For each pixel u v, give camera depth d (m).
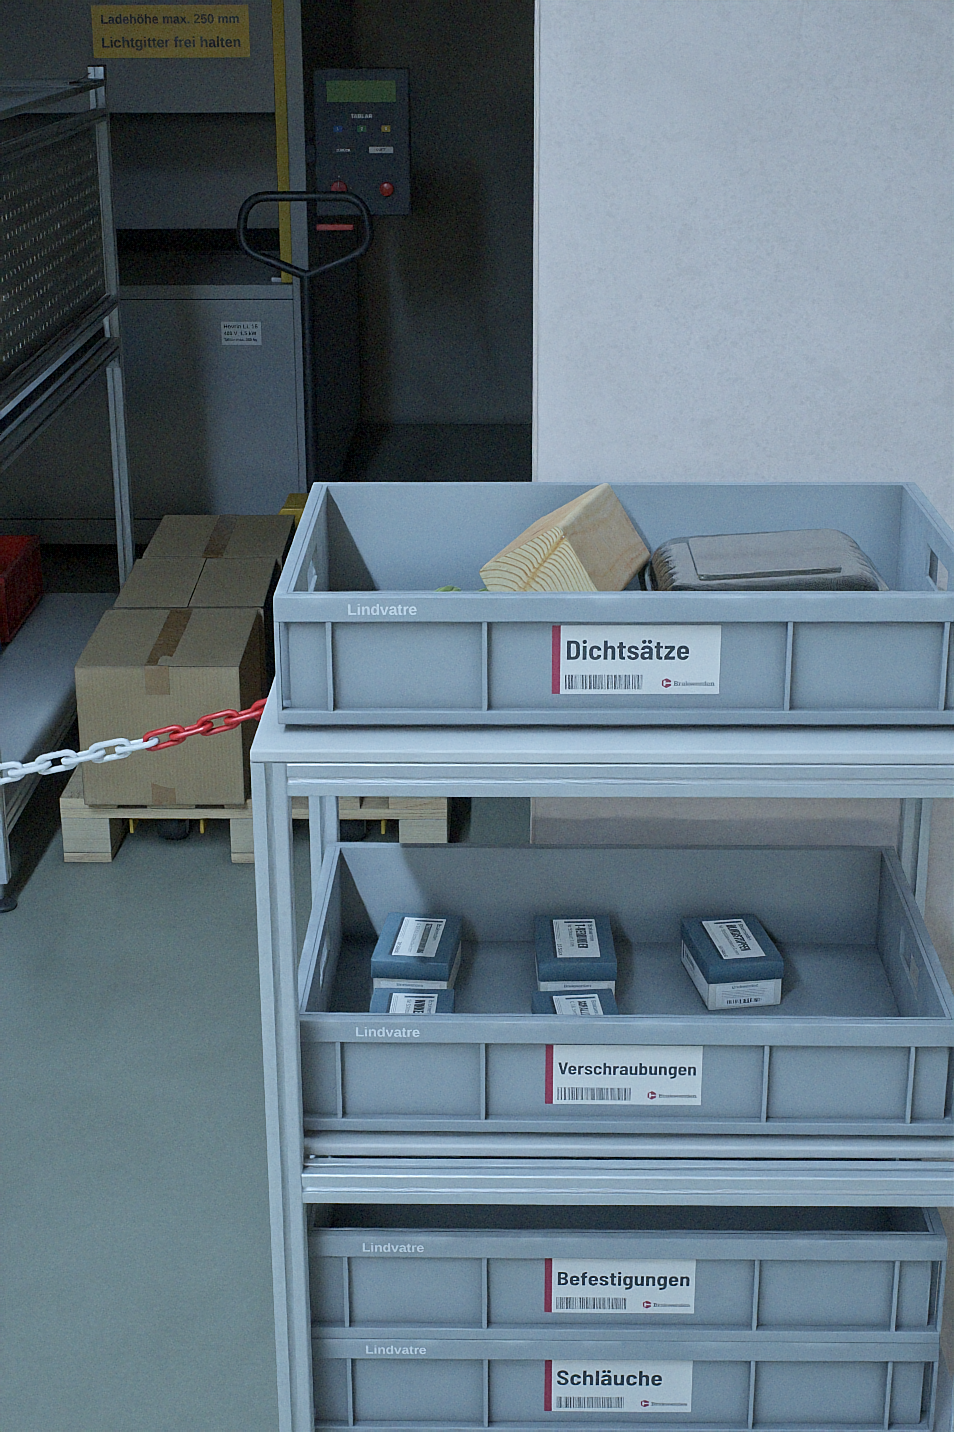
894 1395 2.016
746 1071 1.899
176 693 4.256
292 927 1.805
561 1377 2.014
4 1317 2.948
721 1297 1.981
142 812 4.382
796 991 2.162
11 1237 3.132
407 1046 1.898
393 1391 2.023
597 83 2.102
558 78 2.101
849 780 1.758
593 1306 1.986
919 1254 1.948
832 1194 1.885
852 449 2.222
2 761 4.419
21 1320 2.941
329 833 2.261
